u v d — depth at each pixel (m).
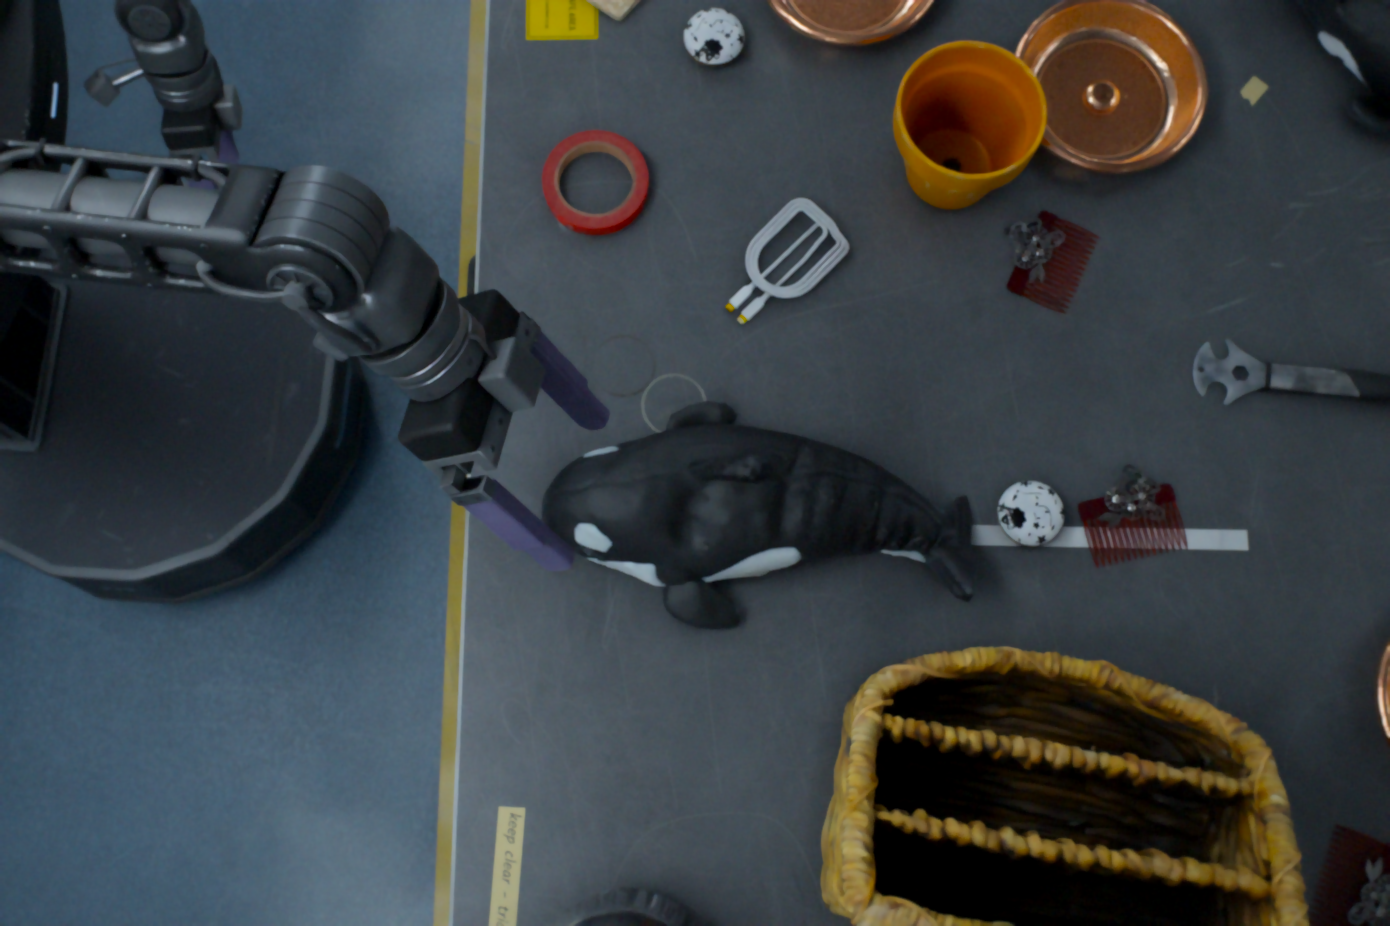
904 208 1.500
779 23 1.552
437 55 2.482
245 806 2.173
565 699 1.374
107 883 2.144
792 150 1.515
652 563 1.357
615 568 1.383
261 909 2.137
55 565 2.006
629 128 1.520
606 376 1.453
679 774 1.358
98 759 2.188
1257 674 1.386
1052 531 1.393
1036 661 1.272
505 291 1.474
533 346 0.994
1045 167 1.513
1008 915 1.314
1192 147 1.520
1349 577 1.410
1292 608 1.402
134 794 2.176
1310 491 1.430
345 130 2.446
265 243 0.819
